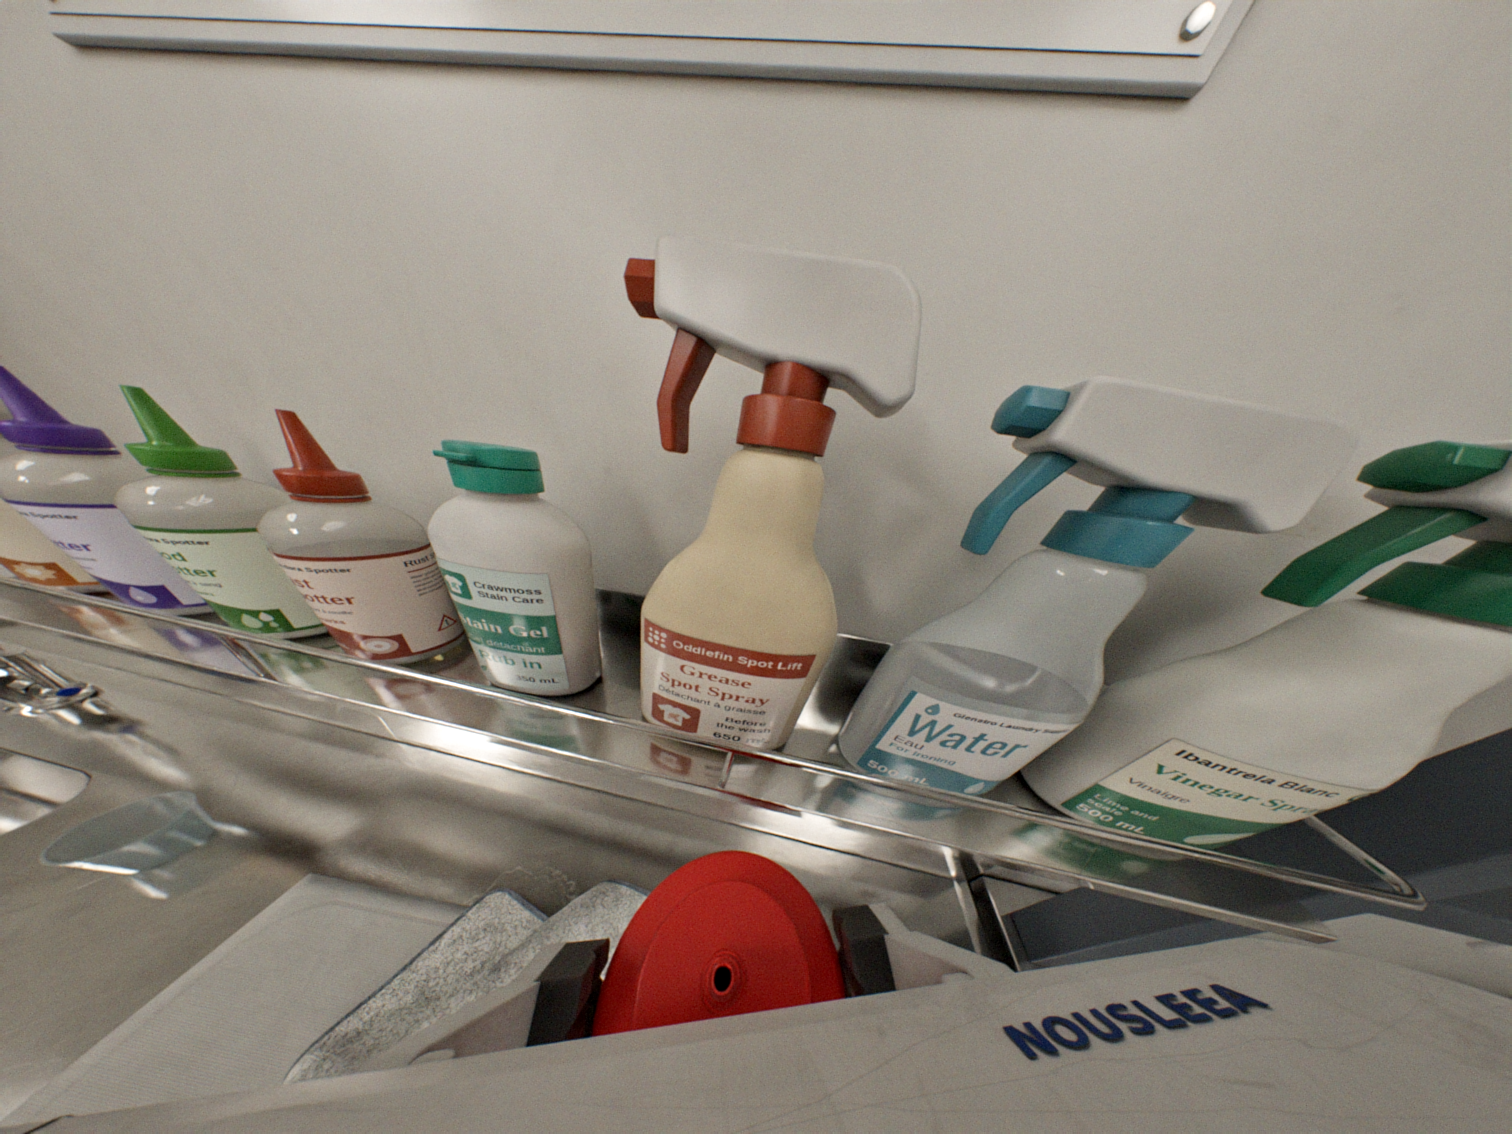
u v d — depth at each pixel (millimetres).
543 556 147
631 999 69
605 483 195
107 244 170
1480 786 147
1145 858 161
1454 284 106
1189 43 90
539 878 314
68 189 160
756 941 72
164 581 210
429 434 197
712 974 56
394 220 144
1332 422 82
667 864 339
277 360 189
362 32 114
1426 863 153
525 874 315
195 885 277
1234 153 100
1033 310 125
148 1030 212
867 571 197
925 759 157
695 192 124
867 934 71
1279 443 85
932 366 140
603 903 295
